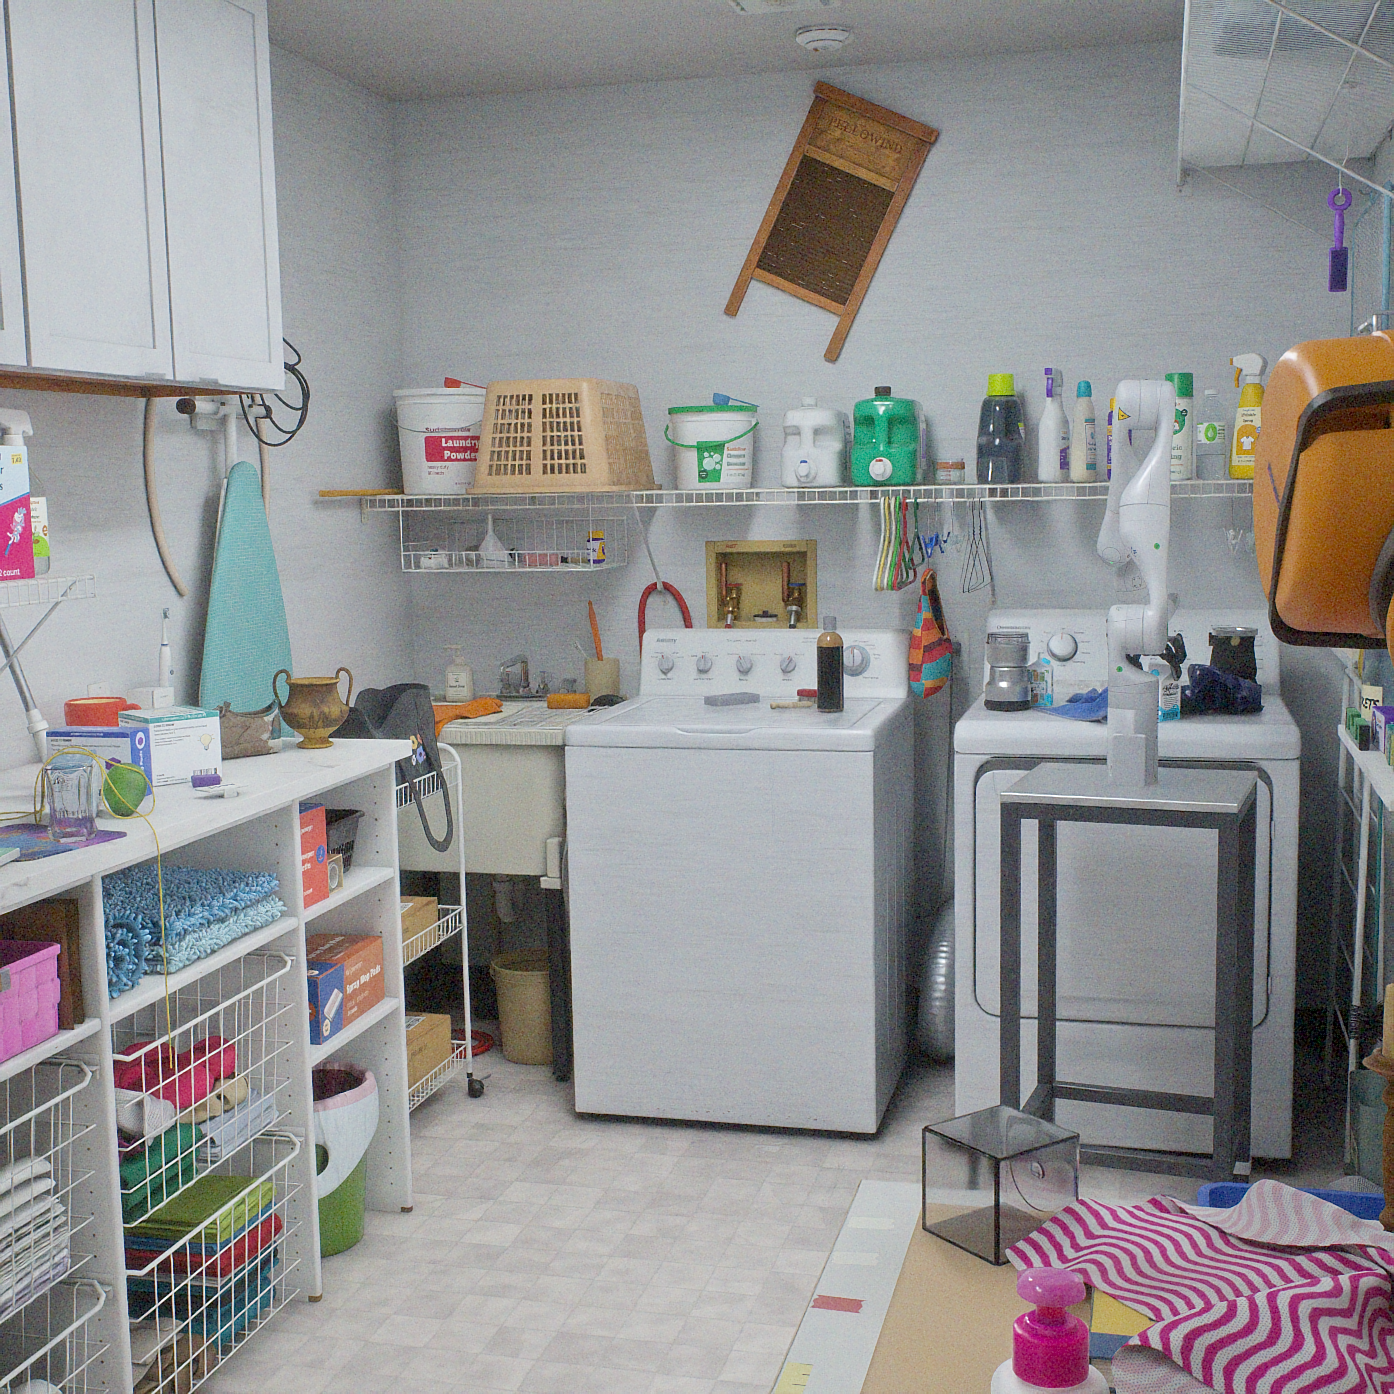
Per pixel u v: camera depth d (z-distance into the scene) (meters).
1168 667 3.658
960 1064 3.796
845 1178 3.680
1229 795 3.165
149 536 3.635
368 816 3.463
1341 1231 1.156
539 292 4.711
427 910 4.008
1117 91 4.289
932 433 4.500
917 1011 4.694
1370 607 0.360
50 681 3.316
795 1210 3.524
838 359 4.536
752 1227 3.448
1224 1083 3.146
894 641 4.339
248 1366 2.940
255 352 3.392
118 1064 3.001
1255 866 3.429
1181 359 4.329
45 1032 2.404
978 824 3.722
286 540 4.204
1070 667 4.215
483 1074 4.376
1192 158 4.147
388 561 4.759
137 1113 2.709
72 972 2.471
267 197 3.418
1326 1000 4.432
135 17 2.981
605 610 4.775
